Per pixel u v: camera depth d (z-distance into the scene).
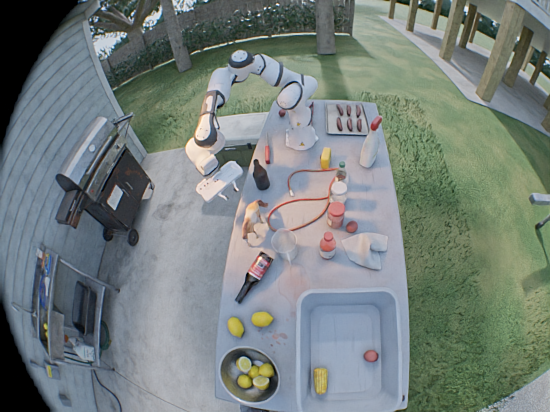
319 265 0.885
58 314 0.540
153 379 1.077
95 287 1.165
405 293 0.831
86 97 0.896
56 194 0.802
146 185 1.810
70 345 0.698
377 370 0.683
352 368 0.688
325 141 1.225
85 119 1.007
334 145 1.210
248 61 0.747
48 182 0.662
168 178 2.053
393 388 0.571
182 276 1.553
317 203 1.022
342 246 0.925
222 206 1.878
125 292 1.415
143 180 1.749
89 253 1.327
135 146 2.013
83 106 0.904
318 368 0.675
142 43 3.576
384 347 0.704
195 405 1.042
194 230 1.757
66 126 0.749
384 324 0.739
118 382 0.941
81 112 0.906
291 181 1.081
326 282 0.852
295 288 0.838
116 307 1.325
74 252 1.088
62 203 0.815
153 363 1.153
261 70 0.812
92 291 1.076
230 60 0.712
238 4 3.580
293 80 0.887
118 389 0.897
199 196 1.931
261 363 0.689
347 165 1.138
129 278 1.487
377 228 0.968
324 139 1.233
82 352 0.690
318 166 1.130
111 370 0.951
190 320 1.388
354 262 0.893
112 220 1.353
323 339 0.742
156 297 1.441
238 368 0.621
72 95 0.665
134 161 1.558
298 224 0.970
